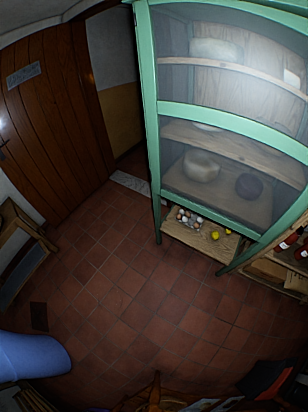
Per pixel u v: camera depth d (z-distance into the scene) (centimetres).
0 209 85.6
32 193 105.7
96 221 147.1
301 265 52.9
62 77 77.5
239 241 93.4
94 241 132.7
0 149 65.6
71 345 71.4
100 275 112.0
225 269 88.0
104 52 100.1
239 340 67.4
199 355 66.2
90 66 92.9
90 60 88.3
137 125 208.7
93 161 152.5
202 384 44.5
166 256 119.9
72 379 43.7
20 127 72.9
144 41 22.6
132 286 105.6
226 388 31.3
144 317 89.8
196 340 74.9
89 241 132.9
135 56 132.6
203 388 40.2
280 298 79.8
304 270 50.3
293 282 68.9
